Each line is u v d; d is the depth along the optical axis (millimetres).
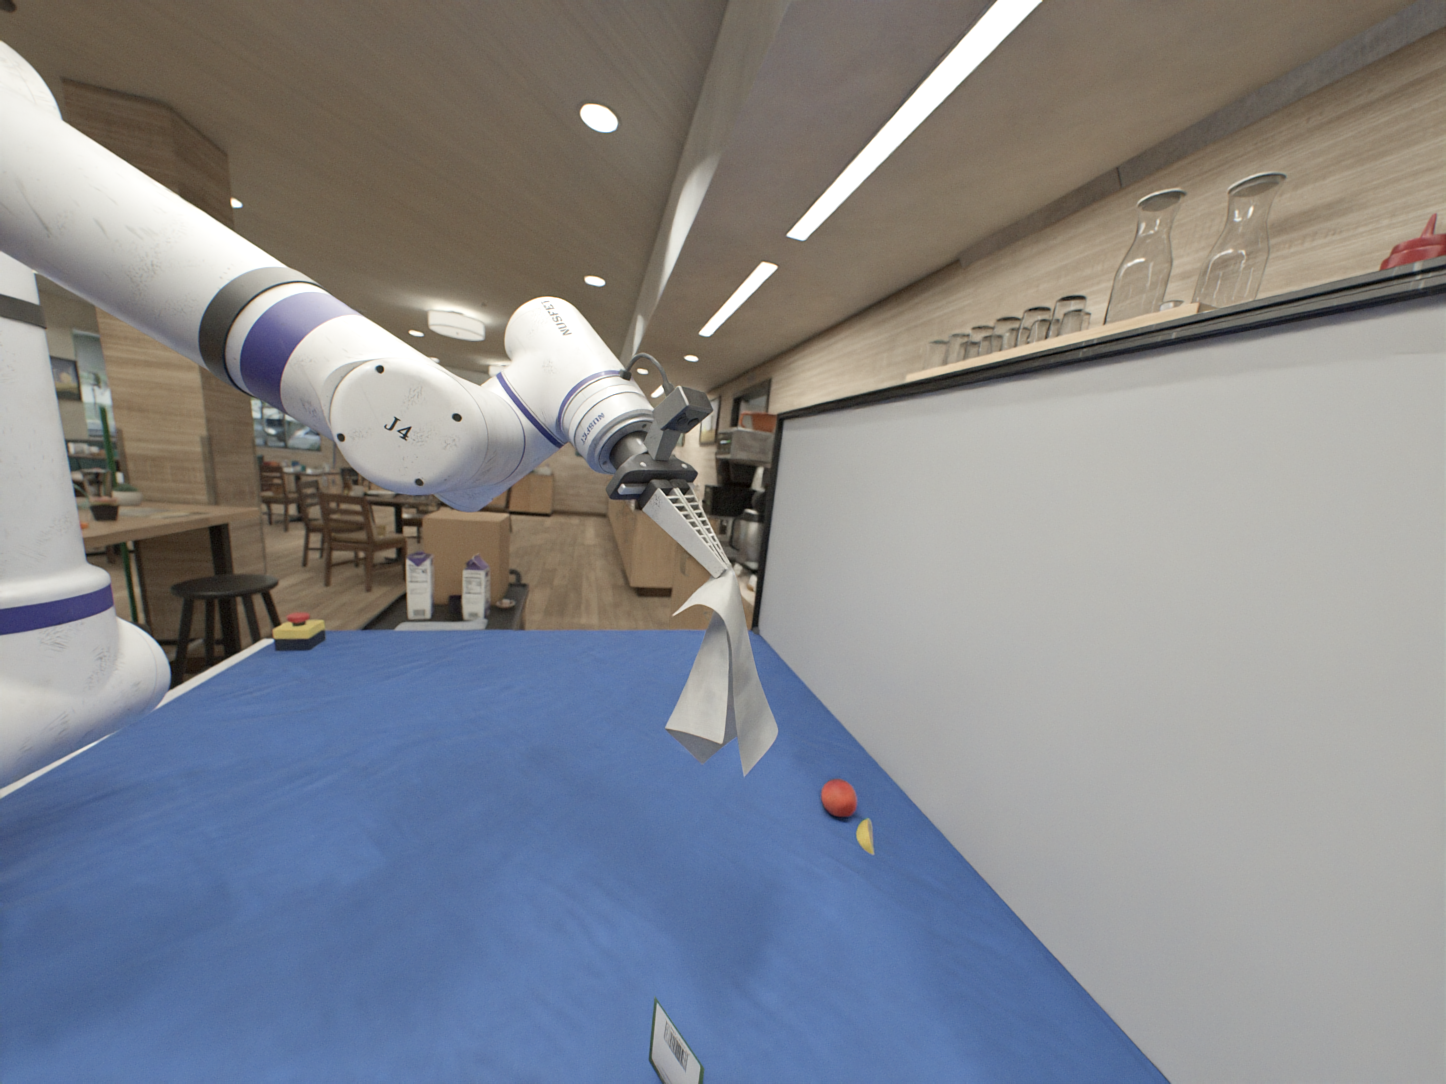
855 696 955
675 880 582
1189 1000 417
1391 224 781
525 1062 394
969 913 579
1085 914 506
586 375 456
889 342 2101
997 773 621
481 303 4353
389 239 3140
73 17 1594
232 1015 405
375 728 817
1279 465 378
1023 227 1442
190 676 2438
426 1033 406
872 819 724
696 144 1647
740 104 1130
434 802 665
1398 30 773
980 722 651
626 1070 396
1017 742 594
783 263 1906
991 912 584
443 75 1675
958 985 493
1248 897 384
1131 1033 459
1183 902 425
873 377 2210
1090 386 526
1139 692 466
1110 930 481
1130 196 1169
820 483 1146
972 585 676
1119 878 476
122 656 538
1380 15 772
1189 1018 417
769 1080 399
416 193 2508
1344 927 335
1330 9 771
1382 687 324
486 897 534
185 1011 404
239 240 321
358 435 319
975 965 516
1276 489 379
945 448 741
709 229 1697
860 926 547
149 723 767
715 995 459
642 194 2290
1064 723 537
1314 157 869
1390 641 322
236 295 300
